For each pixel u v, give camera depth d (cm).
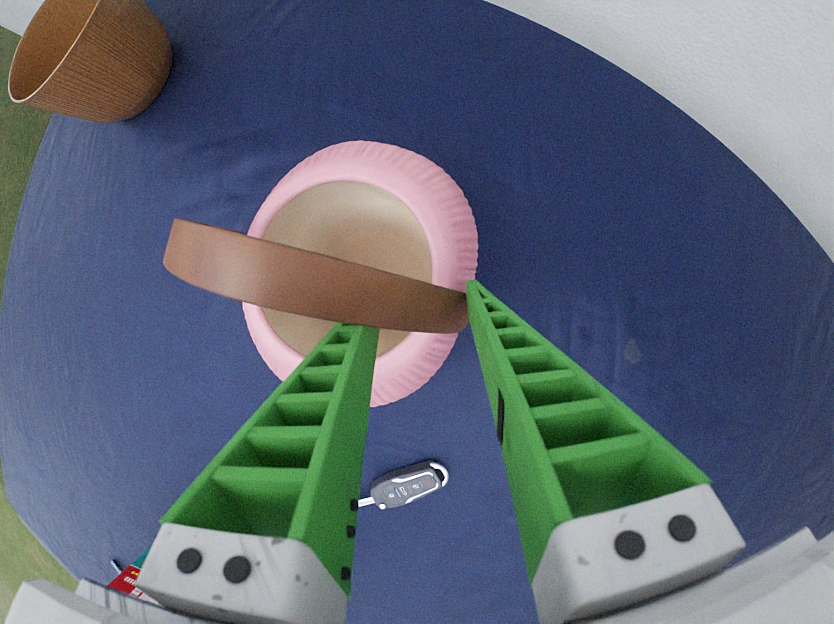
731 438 34.2
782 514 34.6
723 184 31.4
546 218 33.4
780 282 31.8
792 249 31.2
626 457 5.3
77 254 37.4
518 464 6.5
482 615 38.7
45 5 18.2
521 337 9.4
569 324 34.3
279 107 33.9
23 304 39.4
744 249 31.9
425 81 32.7
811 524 34.4
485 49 31.9
